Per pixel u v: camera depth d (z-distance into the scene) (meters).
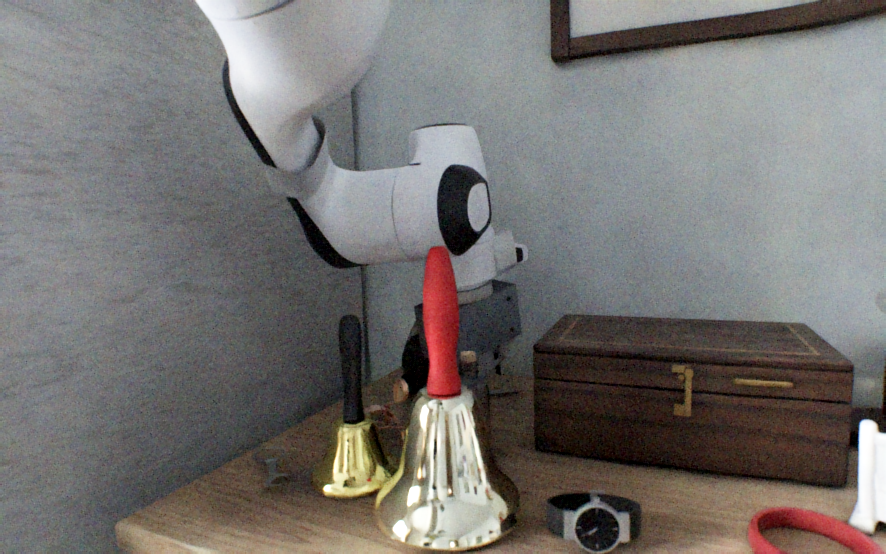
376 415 0.626
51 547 0.432
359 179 0.514
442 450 0.380
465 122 0.774
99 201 0.461
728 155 0.648
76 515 0.447
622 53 0.681
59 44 0.428
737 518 0.390
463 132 0.552
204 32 0.561
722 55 0.637
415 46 0.790
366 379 0.899
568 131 0.719
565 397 0.497
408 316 0.852
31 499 0.417
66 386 0.437
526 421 0.594
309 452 0.531
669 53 0.659
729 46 0.632
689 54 0.651
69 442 0.440
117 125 0.474
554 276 0.751
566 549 0.363
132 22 0.484
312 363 0.745
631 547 0.362
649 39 0.648
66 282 0.436
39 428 0.419
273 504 0.432
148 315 0.510
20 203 0.404
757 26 0.601
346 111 0.808
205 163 0.569
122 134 0.479
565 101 0.716
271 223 0.664
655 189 0.686
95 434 0.461
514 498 0.401
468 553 0.362
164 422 0.528
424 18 0.779
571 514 0.361
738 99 0.636
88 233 0.453
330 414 0.634
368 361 0.893
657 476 0.461
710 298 0.677
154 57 0.506
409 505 0.382
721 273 0.668
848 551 0.349
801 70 0.606
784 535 0.365
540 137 0.735
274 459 0.500
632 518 0.359
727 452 0.450
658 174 0.682
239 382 0.621
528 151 0.744
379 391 0.714
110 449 0.474
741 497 0.419
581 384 0.490
